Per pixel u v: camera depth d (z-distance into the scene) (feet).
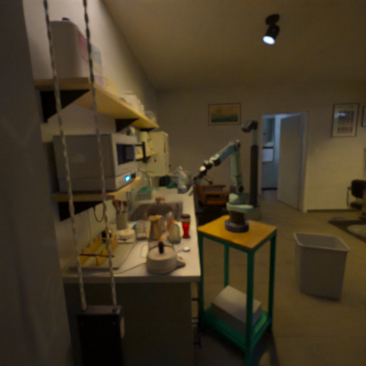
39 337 1.403
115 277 2.750
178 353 2.913
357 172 12.940
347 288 6.425
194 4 5.066
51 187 2.786
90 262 3.074
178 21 5.733
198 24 5.908
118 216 4.232
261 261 8.058
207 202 11.529
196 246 3.482
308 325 5.177
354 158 12.807
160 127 12.891
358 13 5.657
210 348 4.680
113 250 3.412
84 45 2.724
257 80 11.343
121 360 1.913
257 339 4.394
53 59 1.555
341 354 4.447
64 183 2.765
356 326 5.103
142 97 8.814
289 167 14.680
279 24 6.050
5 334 1.153
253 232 4.408
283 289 6.478
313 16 5.721
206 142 12.947
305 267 6.118
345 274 7.099
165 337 2.877
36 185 1.411
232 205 4.432
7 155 1.196
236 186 4.367
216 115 12.635
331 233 10.285
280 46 7.434
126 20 5.606
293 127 13.980
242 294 5.210
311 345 4.667
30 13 2.528
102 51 4.695
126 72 6.545
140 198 6.602
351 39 7.102
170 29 6.111
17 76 1.279
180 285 2.738
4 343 1.145
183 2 4.982
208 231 4.540
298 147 13.469
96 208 4.111
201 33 6.388
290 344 4.707
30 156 1.365
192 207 5.695
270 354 4.501
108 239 1.773
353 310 5.587
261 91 12.350
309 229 10.844
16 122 1.263
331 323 5.211
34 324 1.362
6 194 1.183
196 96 12.519
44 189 1.484
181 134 12.918
